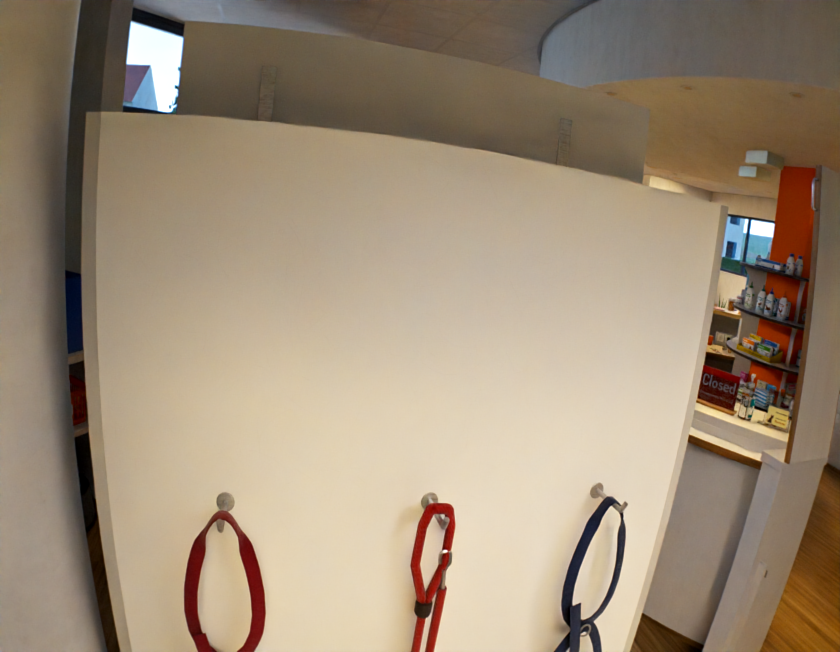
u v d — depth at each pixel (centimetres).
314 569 89.9
